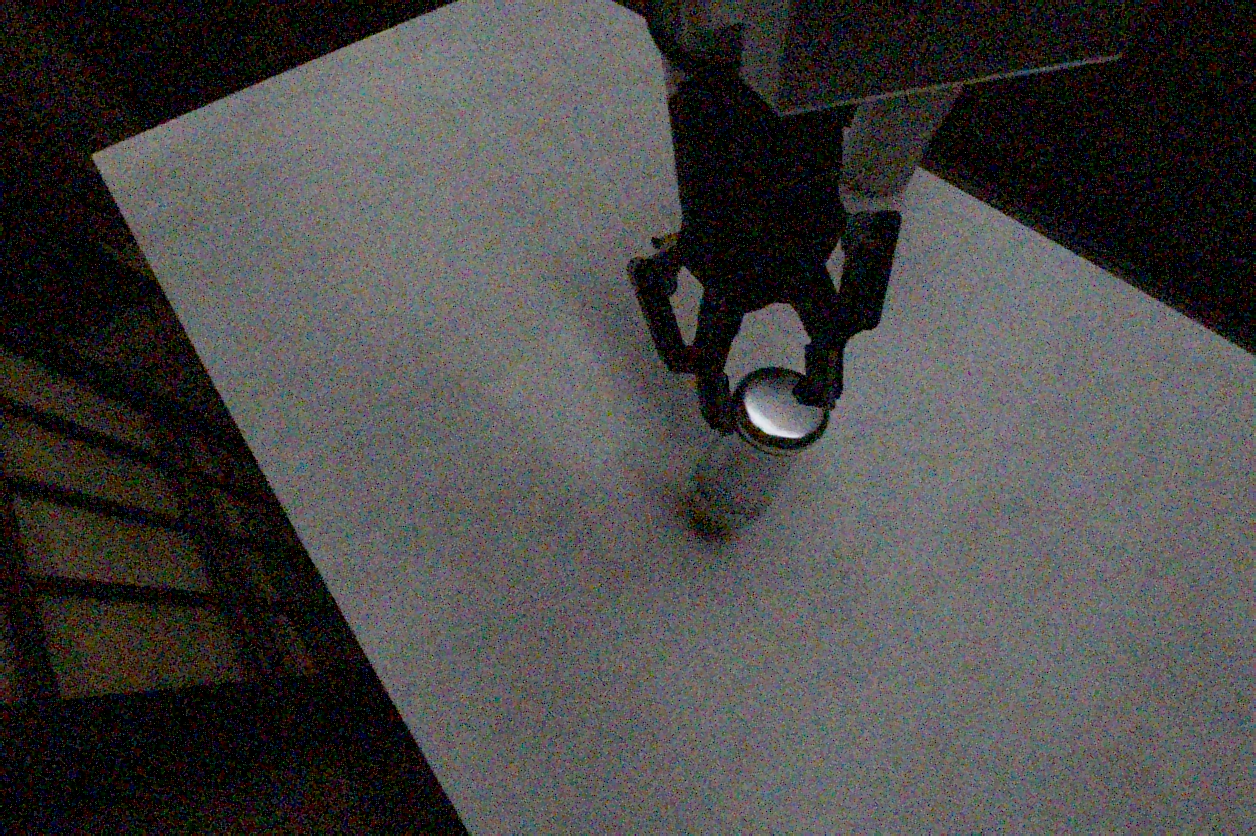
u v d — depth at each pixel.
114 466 0.422
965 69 0.101
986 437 0.419
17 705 0.234
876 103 0.481
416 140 0.619
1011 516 0.387
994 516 0.387
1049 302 0.486
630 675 0.340
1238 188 1.147
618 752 0.319
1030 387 0.441
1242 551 0.372
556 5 0.776
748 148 0.179
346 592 0.367
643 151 0.602
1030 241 0.524
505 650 0.348
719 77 0.156
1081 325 0.472
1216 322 1.365
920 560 0.373
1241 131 1.090
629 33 0.732
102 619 0.317
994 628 0.350
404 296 0.500
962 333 0.469
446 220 0.551
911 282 0.499
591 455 0.416
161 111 1.139
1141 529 0.381
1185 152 1.181
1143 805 0.302
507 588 0.367
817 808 0.304
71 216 1.054
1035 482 0.400
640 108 0.643
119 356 1.362
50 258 1.239
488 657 0.346
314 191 0.578
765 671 0.340
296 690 0.417
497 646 0.349
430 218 0.553
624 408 0.437
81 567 0.329
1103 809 0.301
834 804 0.305
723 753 0.318
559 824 0.302
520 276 0.510
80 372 0.449
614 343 0.469
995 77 0.105
